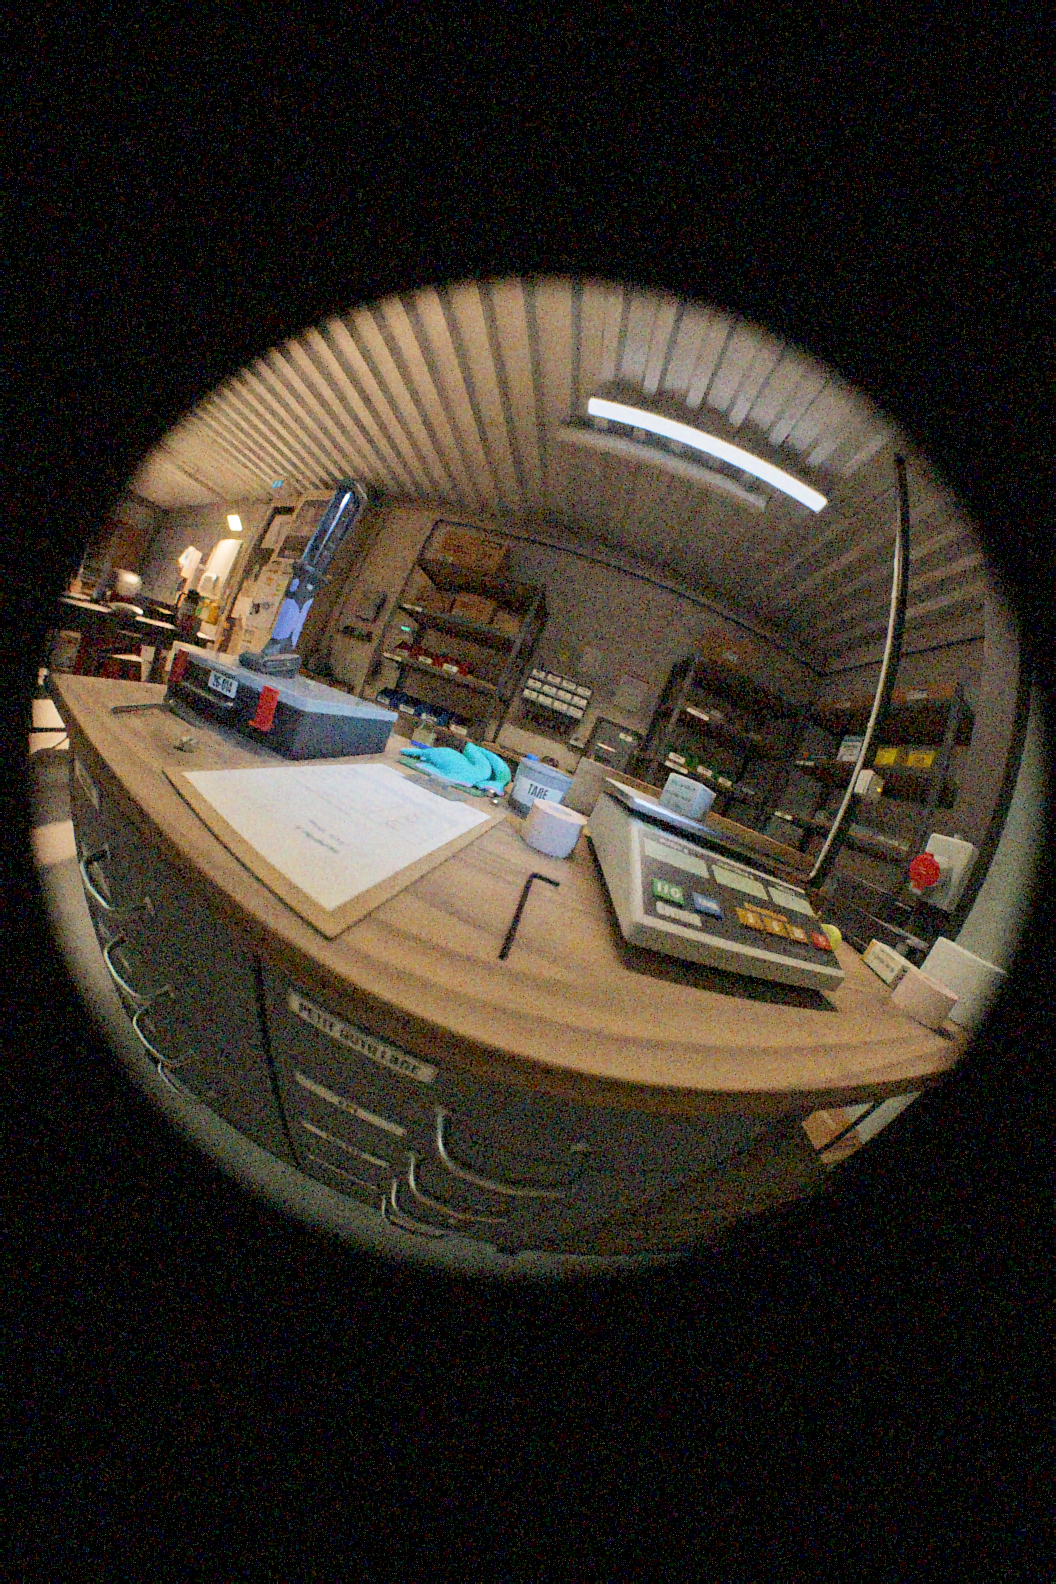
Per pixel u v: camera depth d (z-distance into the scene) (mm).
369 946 129
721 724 1736
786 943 216
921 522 577
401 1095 154
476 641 2220
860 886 436
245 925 108
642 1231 263
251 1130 230
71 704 122
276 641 345
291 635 360
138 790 118
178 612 1014
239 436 1181
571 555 2089
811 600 1548
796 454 731
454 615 1785
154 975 183
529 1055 104
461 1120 153
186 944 160
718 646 1752
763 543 1352
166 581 2365
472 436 1262
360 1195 228
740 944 204
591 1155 152
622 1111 141
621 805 405
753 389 539
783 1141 287
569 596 2134
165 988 175
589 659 2182
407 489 1976
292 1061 164
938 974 223
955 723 641
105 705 160
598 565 2084
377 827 245
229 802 166
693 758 1878
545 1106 144
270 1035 162
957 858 304
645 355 593
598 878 347
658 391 730
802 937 224
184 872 110
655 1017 148
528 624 1755
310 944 111
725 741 2111
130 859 159
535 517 2026
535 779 493
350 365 752
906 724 1023
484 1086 145
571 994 151
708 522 1400
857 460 570
